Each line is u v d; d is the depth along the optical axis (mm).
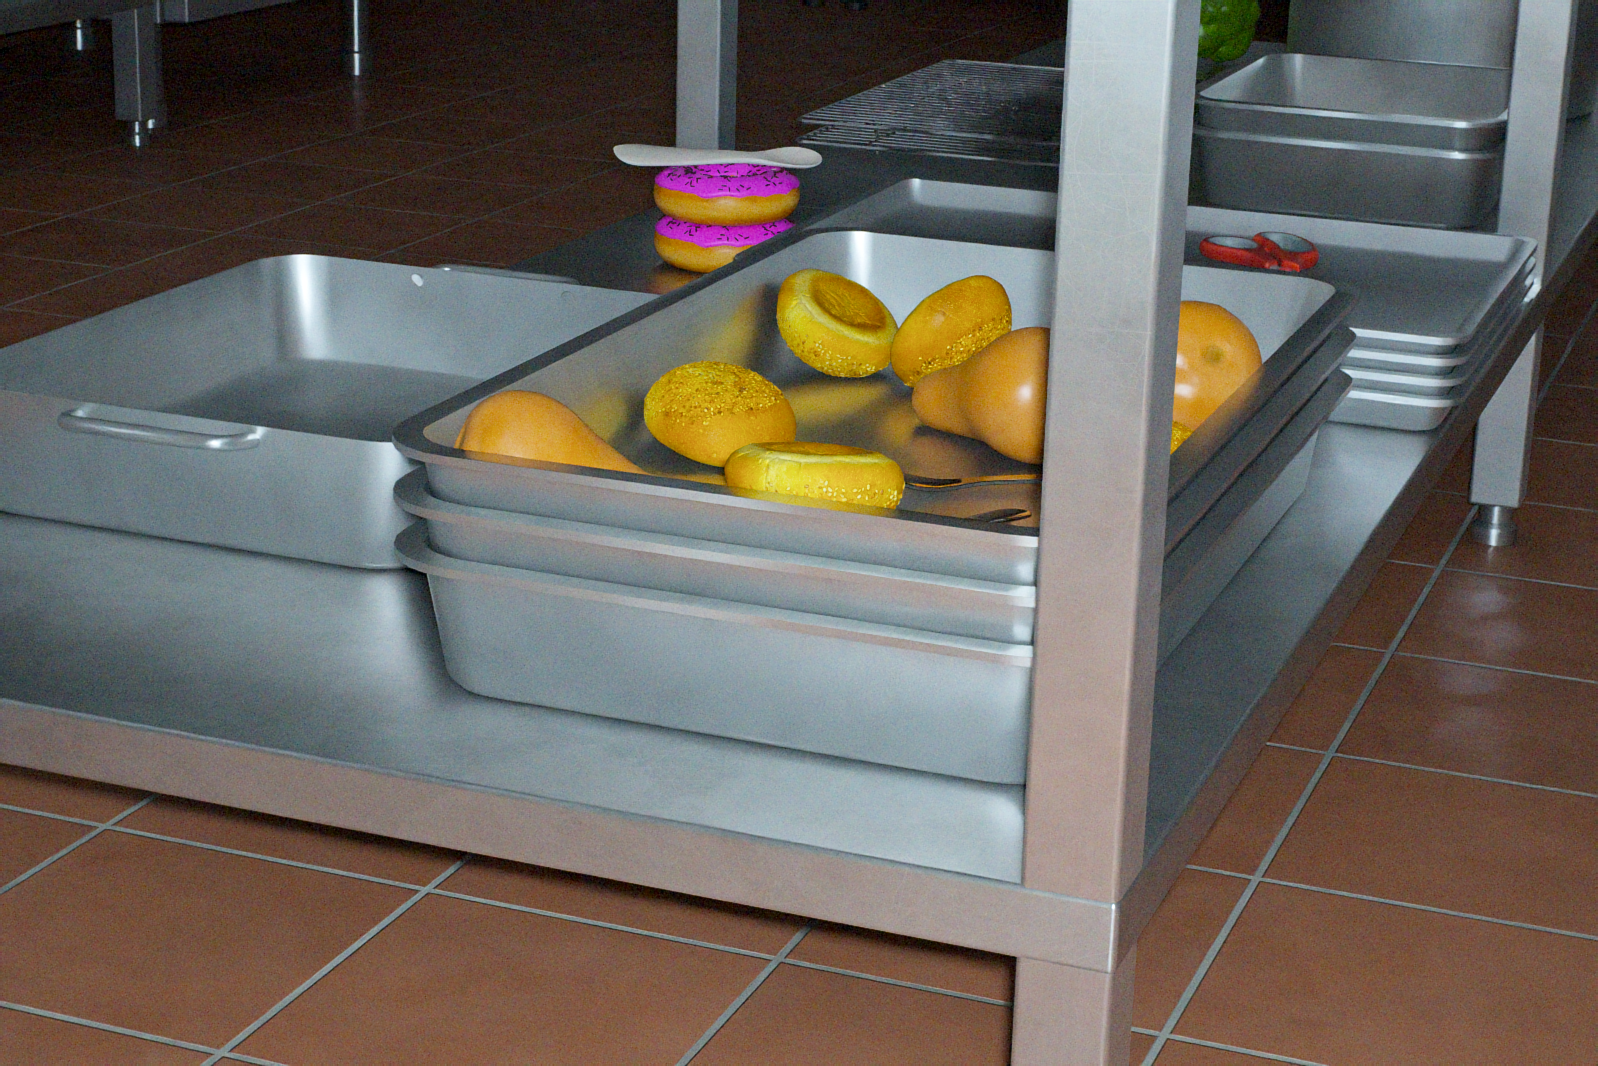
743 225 2034
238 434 1375
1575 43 2804
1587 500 2279
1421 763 1735
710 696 1189
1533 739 1778
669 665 1190
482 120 3853
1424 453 1652
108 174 3415
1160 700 1257
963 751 1154
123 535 1440
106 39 4476
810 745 1181
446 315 1725
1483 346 1747
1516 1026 1408
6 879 1522
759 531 1156
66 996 1396
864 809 1132
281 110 3885
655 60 4422
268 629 1313
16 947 1445
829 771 1169
